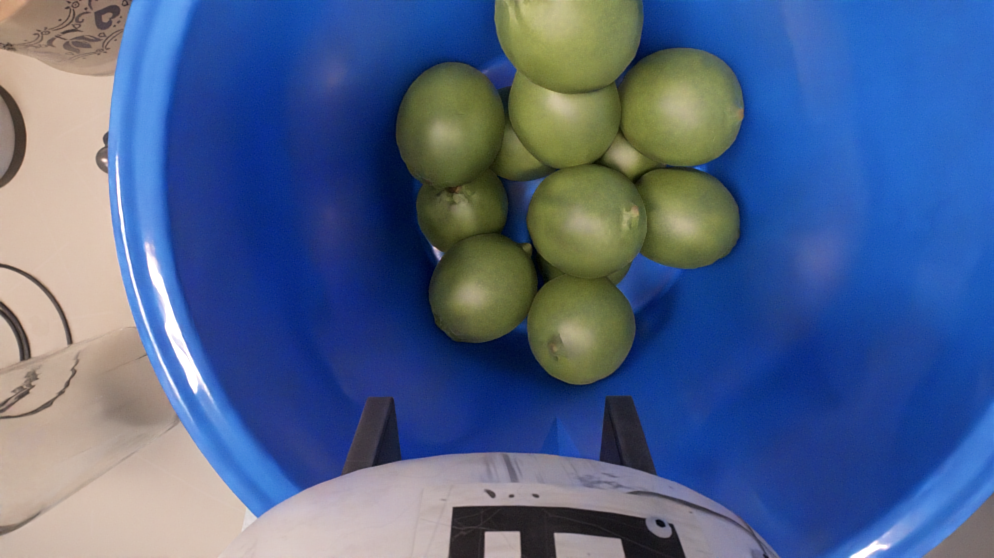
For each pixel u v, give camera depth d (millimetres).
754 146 304
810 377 213
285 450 165
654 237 305
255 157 192
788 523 168
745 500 187
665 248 306
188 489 454
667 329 346
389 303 296
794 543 161
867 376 188
